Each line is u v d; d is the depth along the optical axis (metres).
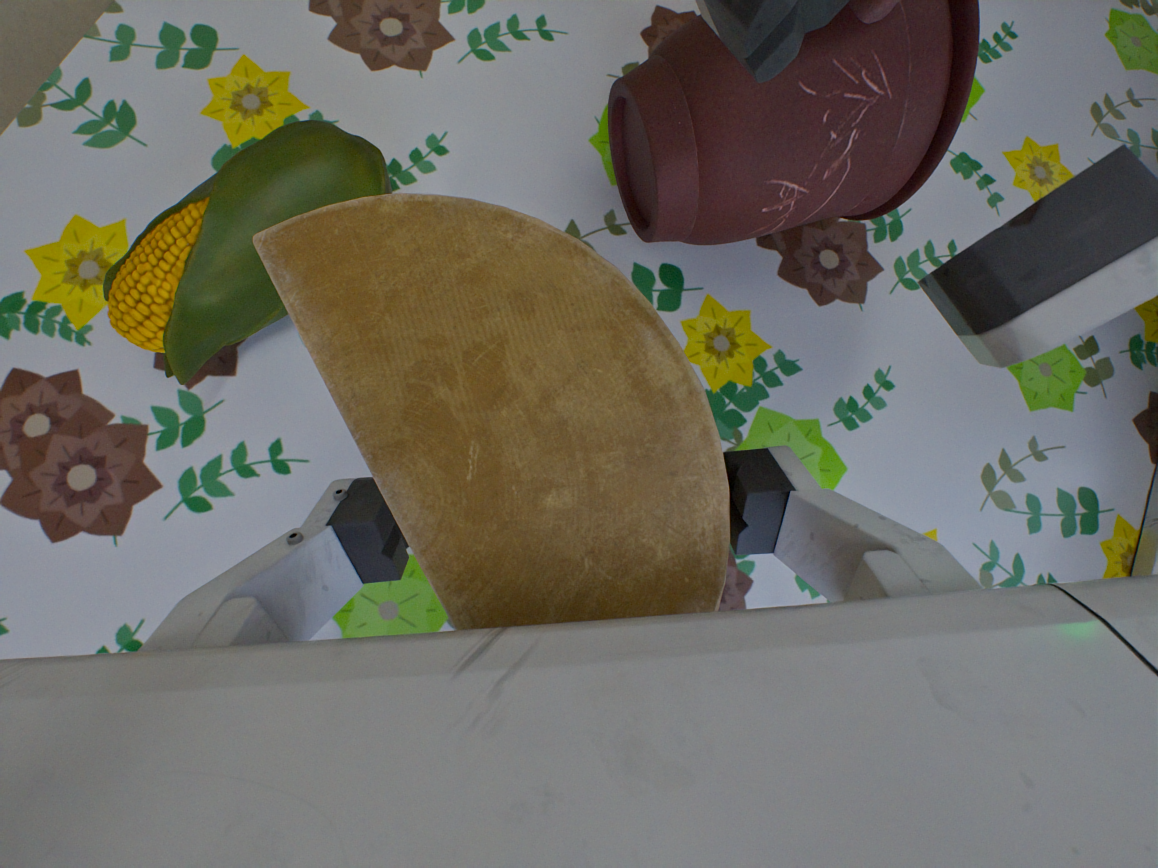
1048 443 0.277
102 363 0.220
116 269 0.189
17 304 0.218
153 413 0.219
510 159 0.259
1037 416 0.279
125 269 0.179
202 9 0.249
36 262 0.222
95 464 0.214
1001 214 0.295
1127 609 0.050
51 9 0.349
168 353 0.182
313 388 0.230
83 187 0.229
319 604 0.086
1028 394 0.280
